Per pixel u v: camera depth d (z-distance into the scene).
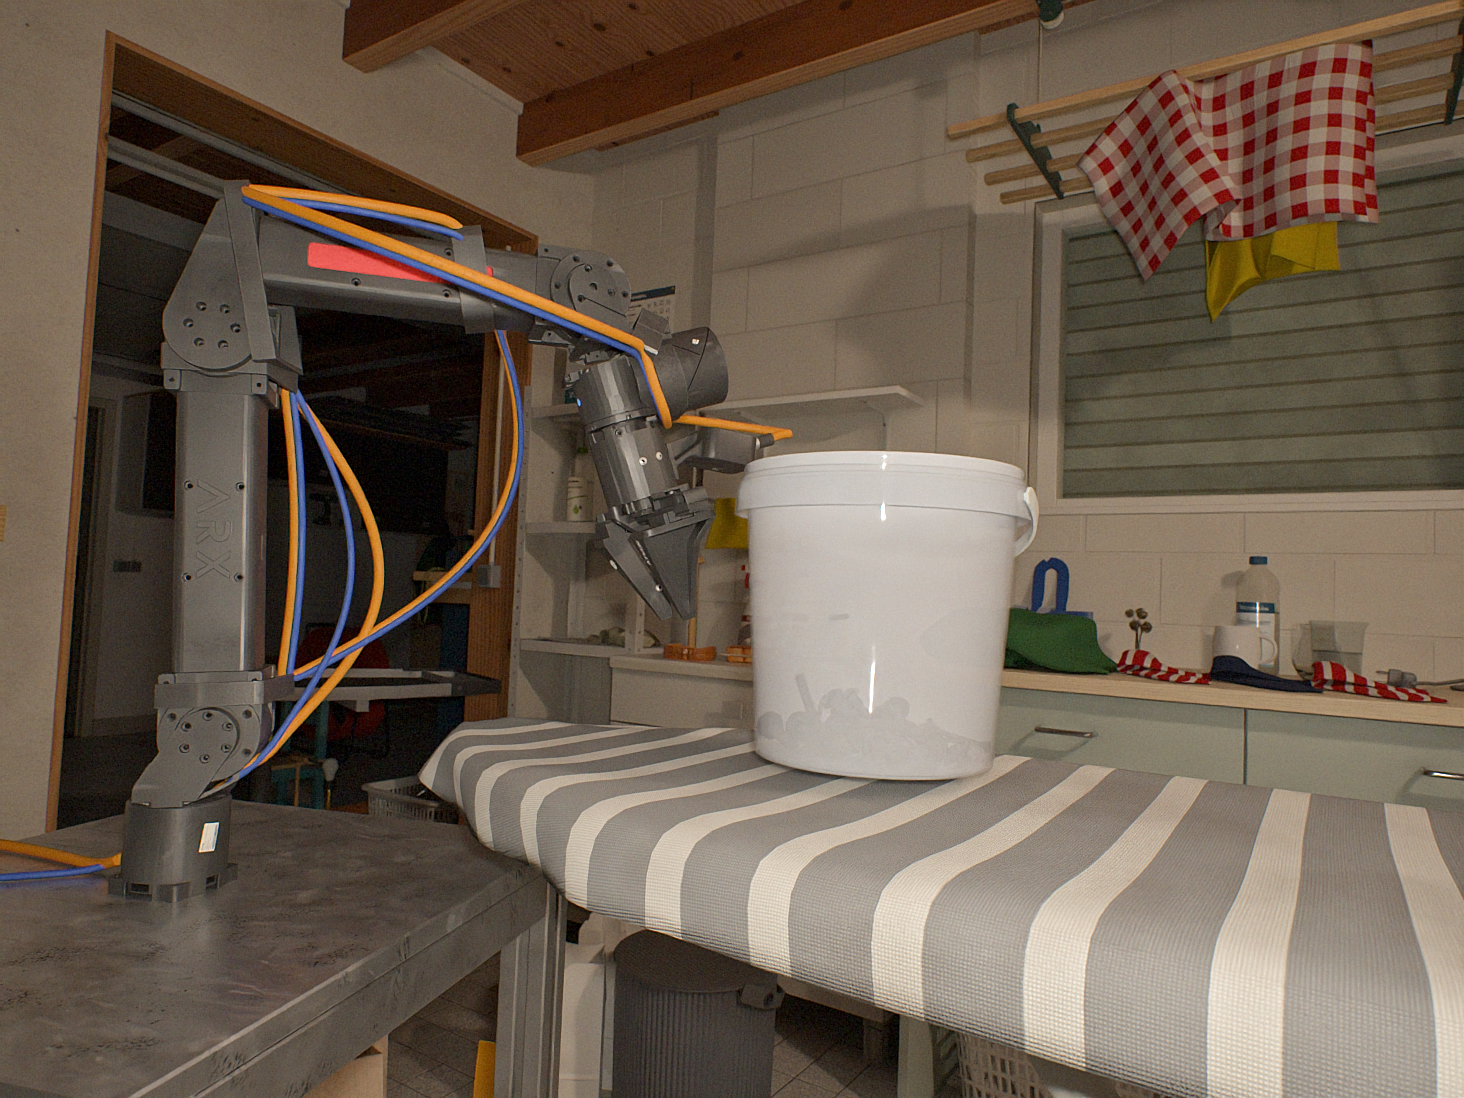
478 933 0.633
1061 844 0.466
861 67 2.583
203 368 0.597
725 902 0.412
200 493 0.605
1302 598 1.978
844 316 2.563
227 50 2.154
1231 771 1.532
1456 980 0.297
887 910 0.371
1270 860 0.452
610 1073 1.904
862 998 0.376
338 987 0.487
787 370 2.654
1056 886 0.381
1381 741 1.424
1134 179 1.733
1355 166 1.558
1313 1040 0.288
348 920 0.565
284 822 0.785
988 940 0.347
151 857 0.586
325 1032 0.481
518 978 0.742
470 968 0.624
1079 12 2.319
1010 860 0.426
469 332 0.705
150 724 5.961
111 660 5.776
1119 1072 0.321
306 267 0.630
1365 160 1.565
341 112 2.399
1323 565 1.961
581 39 2.548
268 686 0.619
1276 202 1.601
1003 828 0.495
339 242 0.637
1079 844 0.467
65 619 1.886
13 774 1.818
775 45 2.384
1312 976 0.302
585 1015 1.744
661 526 0.667
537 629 2.996
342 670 0.698
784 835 0.444
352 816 0.815
